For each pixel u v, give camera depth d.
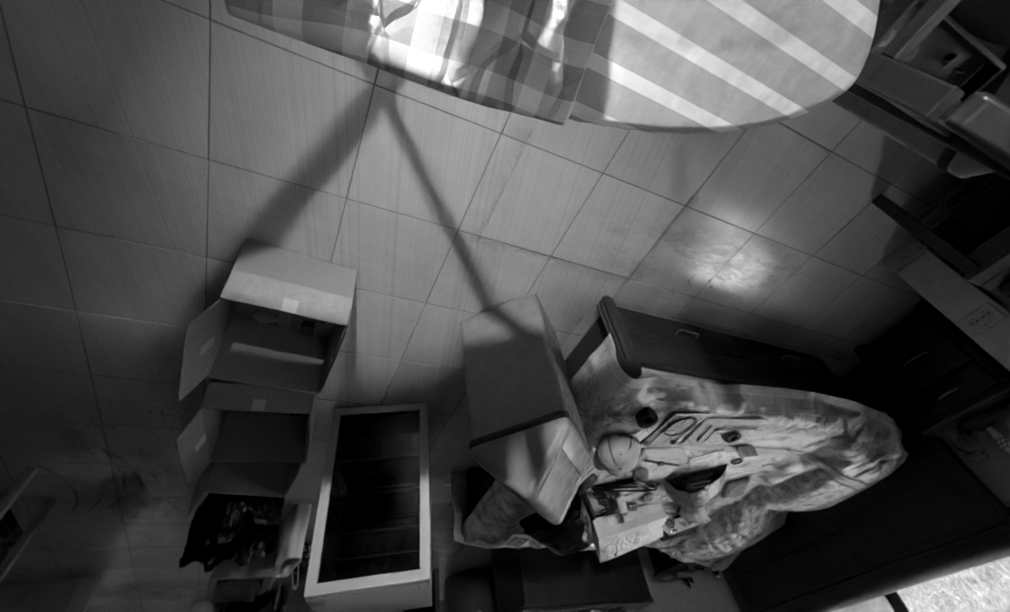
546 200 1.668
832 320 2.520
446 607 4.566
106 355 1.857
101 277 1.599
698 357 2.116
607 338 1.893
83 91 1.201
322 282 1.615
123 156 1.328
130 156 1.331
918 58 0.749
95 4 1.083
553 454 1.484
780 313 2.395
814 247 2.076
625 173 1.641
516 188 1.612
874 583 2.653
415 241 1.703
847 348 2.760
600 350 1.915
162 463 2.464
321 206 1.540
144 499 2.696
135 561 3.271
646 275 2.029
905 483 2.591
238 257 1.507
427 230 1.677
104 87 1.202
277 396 1.797
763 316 2.389
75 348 1.806
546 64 0.478
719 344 2.280
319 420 2.414
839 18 0.493
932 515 2.476
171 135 1.307
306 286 1.565
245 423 2.116
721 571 3.690
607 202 1.717
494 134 1.459
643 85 0.510
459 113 1.394
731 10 0.470
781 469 2.533
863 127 1.662
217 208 1.485
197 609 4.000
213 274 1.662
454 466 3.027
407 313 1.960
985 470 2.456
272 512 2.595
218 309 1.398
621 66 0.492
